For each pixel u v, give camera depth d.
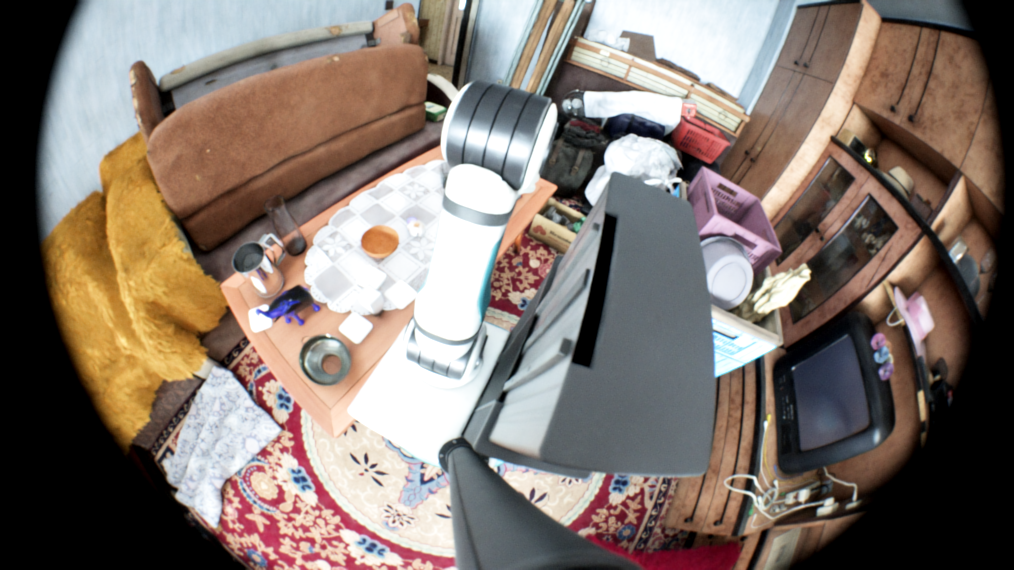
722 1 1.625
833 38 0.717
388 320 0.610
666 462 0.070
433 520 0.389
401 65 1.193
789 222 1.246
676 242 0.203
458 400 0.390
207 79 0.600
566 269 0.249
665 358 0.120
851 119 0.759
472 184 0.248
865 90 0.600
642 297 0.153
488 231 0.267
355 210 0.861
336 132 1.003
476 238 0.266
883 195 0.464
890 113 0.428
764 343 0.460
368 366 0.497
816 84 0.916
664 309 0.148
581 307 0.153
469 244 0.269
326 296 0.600
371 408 0.330
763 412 0.507
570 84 2.198
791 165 1.112
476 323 0.307
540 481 0.601
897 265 0.309
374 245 0.767
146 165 0.359
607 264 0.354
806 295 0.965
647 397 0.101
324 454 0.476
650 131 1.831
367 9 1.435
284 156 0.810
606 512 0.473
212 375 0.427
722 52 1.891
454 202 0.257
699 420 0.088
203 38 0.558
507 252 1.512
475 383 0.425
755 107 1.687
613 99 1.862
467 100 0.228
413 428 0.324
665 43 2.098
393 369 0.405
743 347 0.504
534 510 0.060
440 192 1.046
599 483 0.597
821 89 0.868
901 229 0.328
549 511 0.486
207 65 0.562
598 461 0.073
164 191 0.379
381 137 1.281
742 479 0.325
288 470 0.342
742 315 0.572
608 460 0.074
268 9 0.820
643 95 1.797
